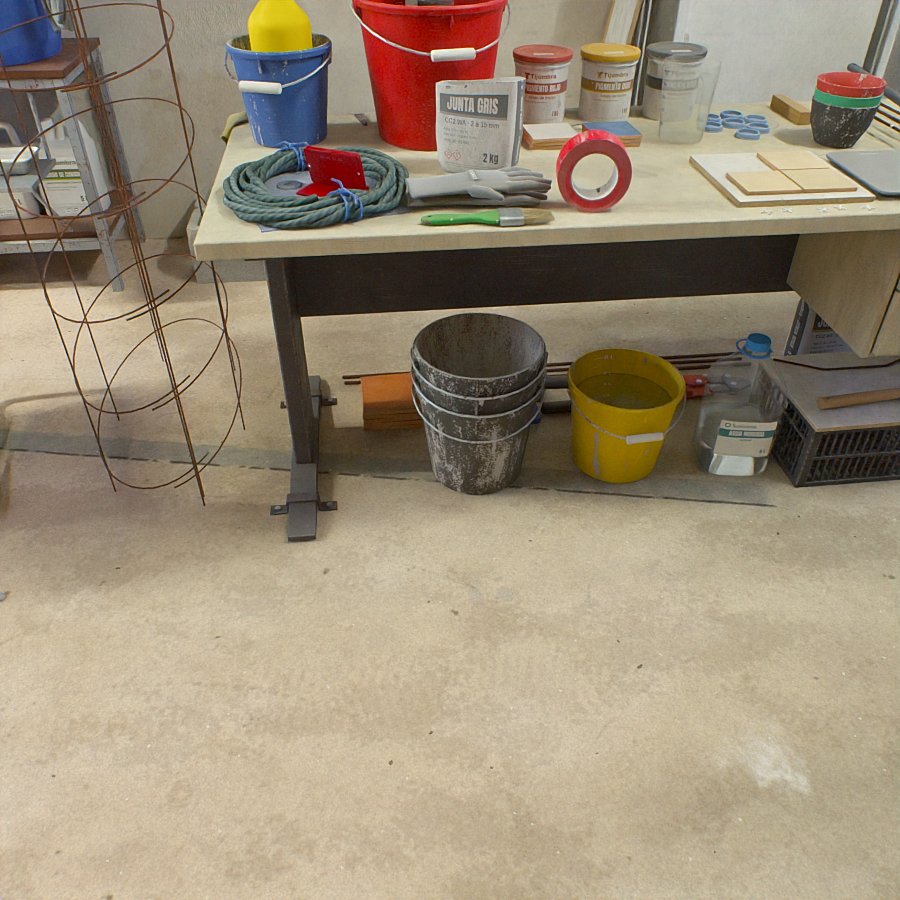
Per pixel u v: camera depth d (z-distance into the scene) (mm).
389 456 1956
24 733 1356
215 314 2518
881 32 2438
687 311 2552
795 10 2333
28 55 2253
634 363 1920
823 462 1932
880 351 1601
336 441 2003
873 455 1838
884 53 2440
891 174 1468
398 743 1345
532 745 1343
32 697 1412
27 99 2644
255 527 1756
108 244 2534
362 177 1404
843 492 1860
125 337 2402
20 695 1415
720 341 2404
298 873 1177
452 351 1852
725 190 1427
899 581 1641
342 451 1971
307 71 1534
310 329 2447
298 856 1197
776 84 2458
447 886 1164
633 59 1694
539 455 1963
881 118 1815
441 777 1297
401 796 1271
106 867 1182
